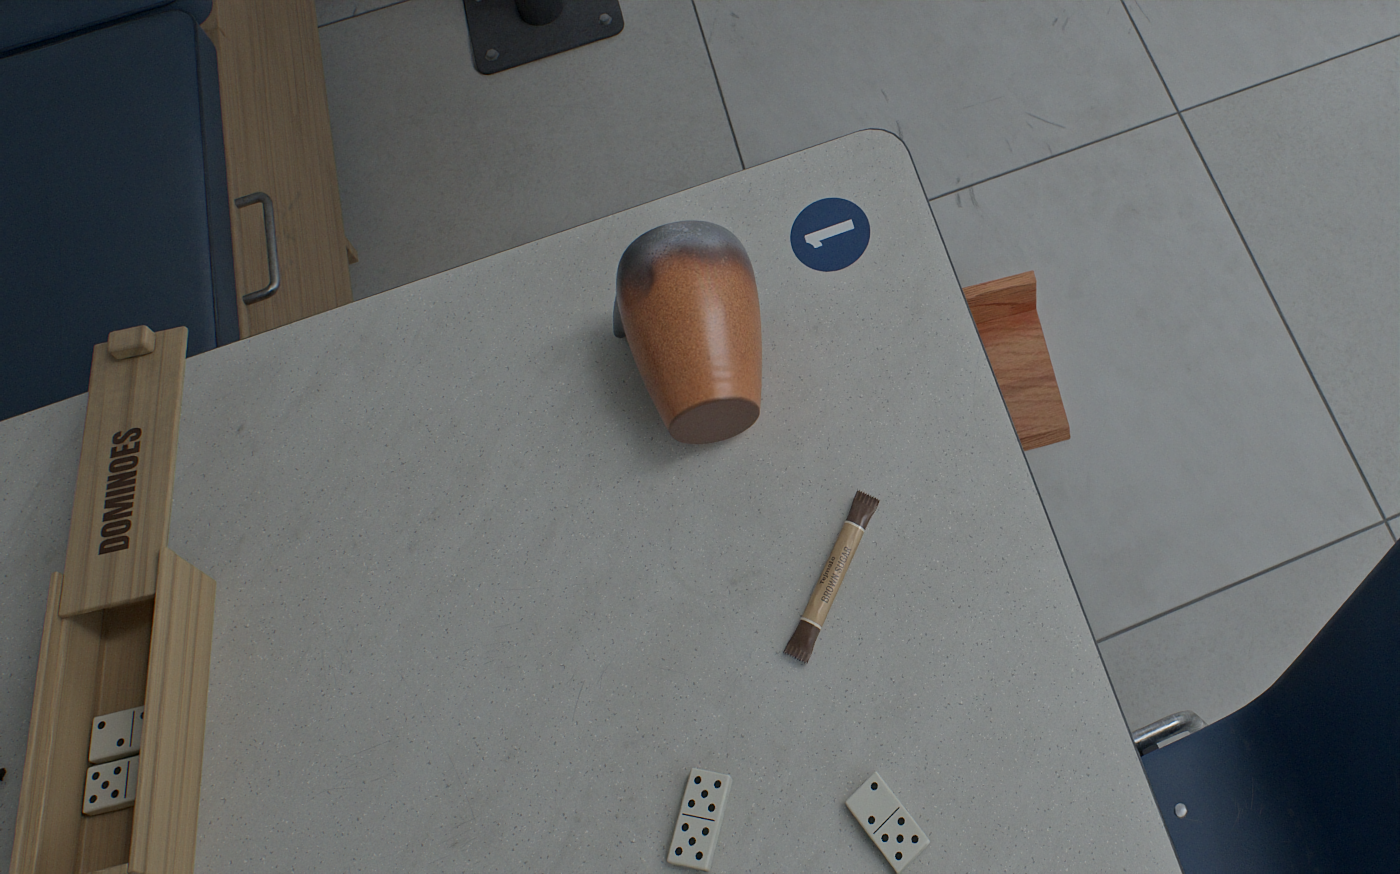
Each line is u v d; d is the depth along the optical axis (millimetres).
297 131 1604
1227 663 1483
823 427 784
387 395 798
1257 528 1557
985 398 792
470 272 838
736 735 702
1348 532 1553
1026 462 773
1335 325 1681
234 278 1245
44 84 1292
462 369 806
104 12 1344
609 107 1859
